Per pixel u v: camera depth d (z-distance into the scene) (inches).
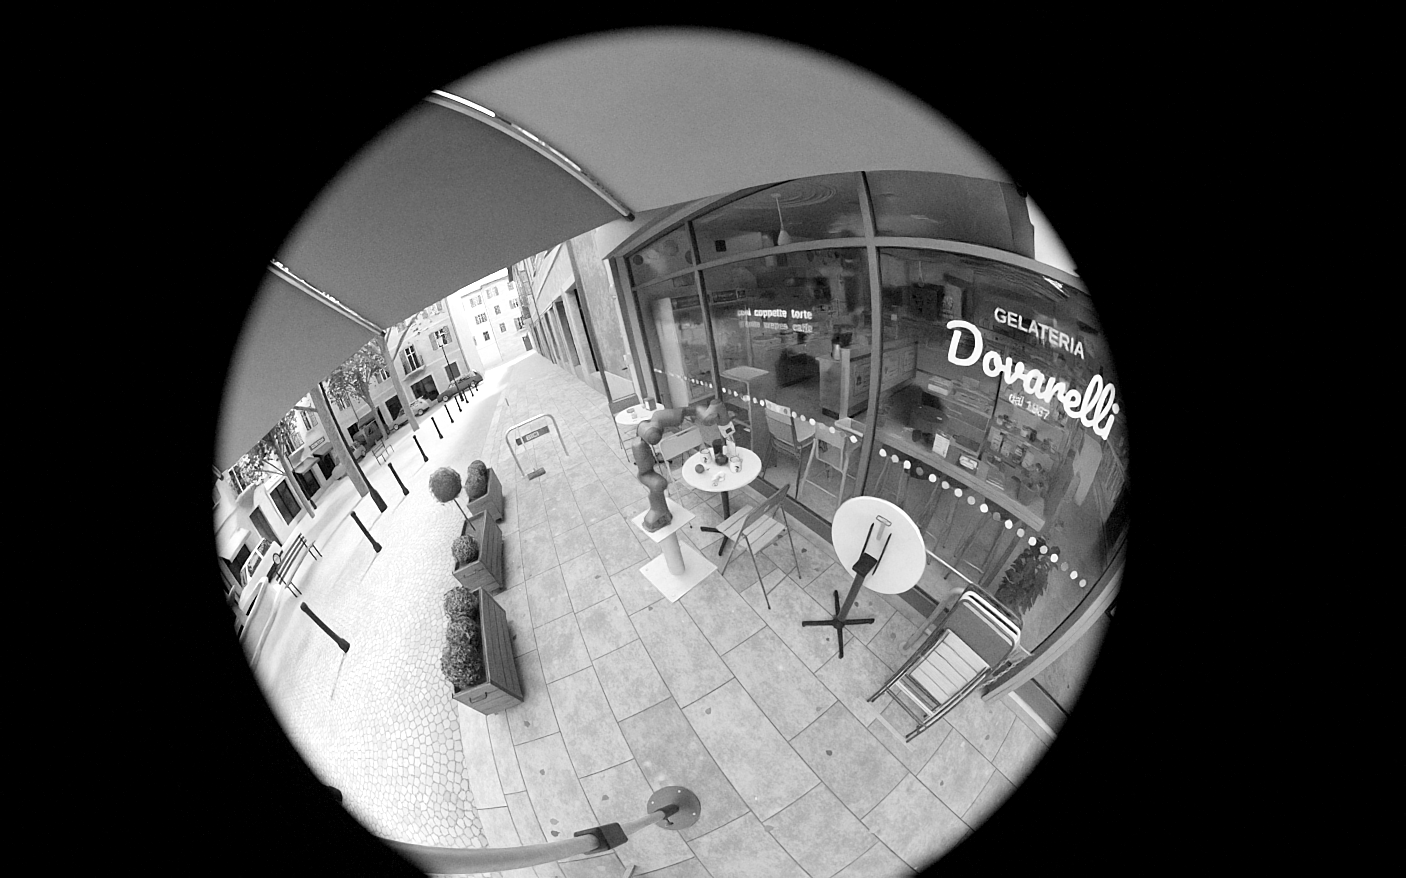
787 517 104.81
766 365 192.59
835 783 34.42
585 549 111.67
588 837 13.05
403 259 11.29
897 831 17.01
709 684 62.96
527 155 9.10
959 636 32.78
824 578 80.39
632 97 4.88
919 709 40.07
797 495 113.26
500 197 11.46
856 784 32.23
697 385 184.71
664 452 102.53
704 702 59.24
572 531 122.07
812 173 9.62
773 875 18.74
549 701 63.09
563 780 44.13
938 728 33.48
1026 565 32.20
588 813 36.89
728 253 165.08
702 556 97.95
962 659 30.75
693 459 93.59
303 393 13.53
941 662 34.79
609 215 19.43
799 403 185.13
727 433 76.44
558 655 75.40
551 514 135.21
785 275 167.07
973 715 30.20
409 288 15.23
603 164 11.58
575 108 5.33
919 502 92.85
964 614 32.92
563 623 84.90
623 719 58.15
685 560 97.97
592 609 88.16
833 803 30.43
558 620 86.06
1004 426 68.73
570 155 10.42
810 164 8.80
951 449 52.26
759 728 50.95
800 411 174.82
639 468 71.20
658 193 15.42
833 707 49.87
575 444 197.36
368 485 176.34
